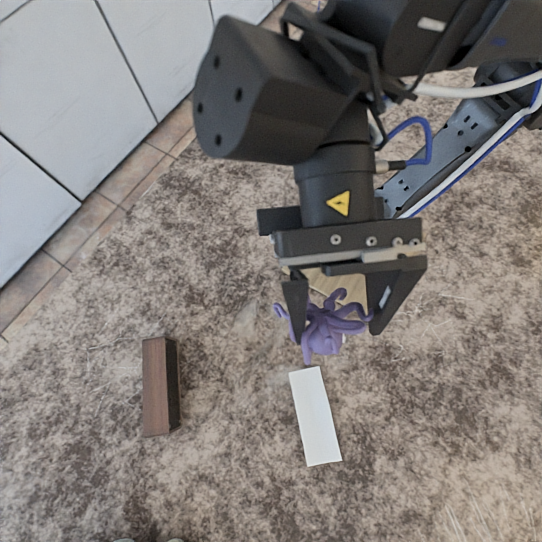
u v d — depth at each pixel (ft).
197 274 2.008
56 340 1.896
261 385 1.729
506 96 0.978
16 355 1.874
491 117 1.032
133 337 1.875
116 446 1.653
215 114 0.544
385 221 0.653
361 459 1.563
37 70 4.047
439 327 1.788
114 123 5.458
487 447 1.546
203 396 1.725
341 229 0.652
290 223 0.940
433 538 1.421
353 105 0.647
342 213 0.662
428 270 1.924
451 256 1.950
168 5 5.169
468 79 2.529
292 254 0.653
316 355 1.773
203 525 1.497
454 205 2.088
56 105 4.474
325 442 1.594
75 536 1.507
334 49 0.503
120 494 1.567
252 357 1.790
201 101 0.574
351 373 1.724
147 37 5.144
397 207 1.378
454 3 0.495
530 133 2.282
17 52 3.766
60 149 4.861
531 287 1.843
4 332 4.965
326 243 0.653
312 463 1.566
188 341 1.847
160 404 1.509
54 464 1.636
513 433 1.562
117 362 1.824
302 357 1.773
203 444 1.633
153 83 5.726
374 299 0.850
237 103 0.490
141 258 2.076
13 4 3.489
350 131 0.648
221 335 1.849
